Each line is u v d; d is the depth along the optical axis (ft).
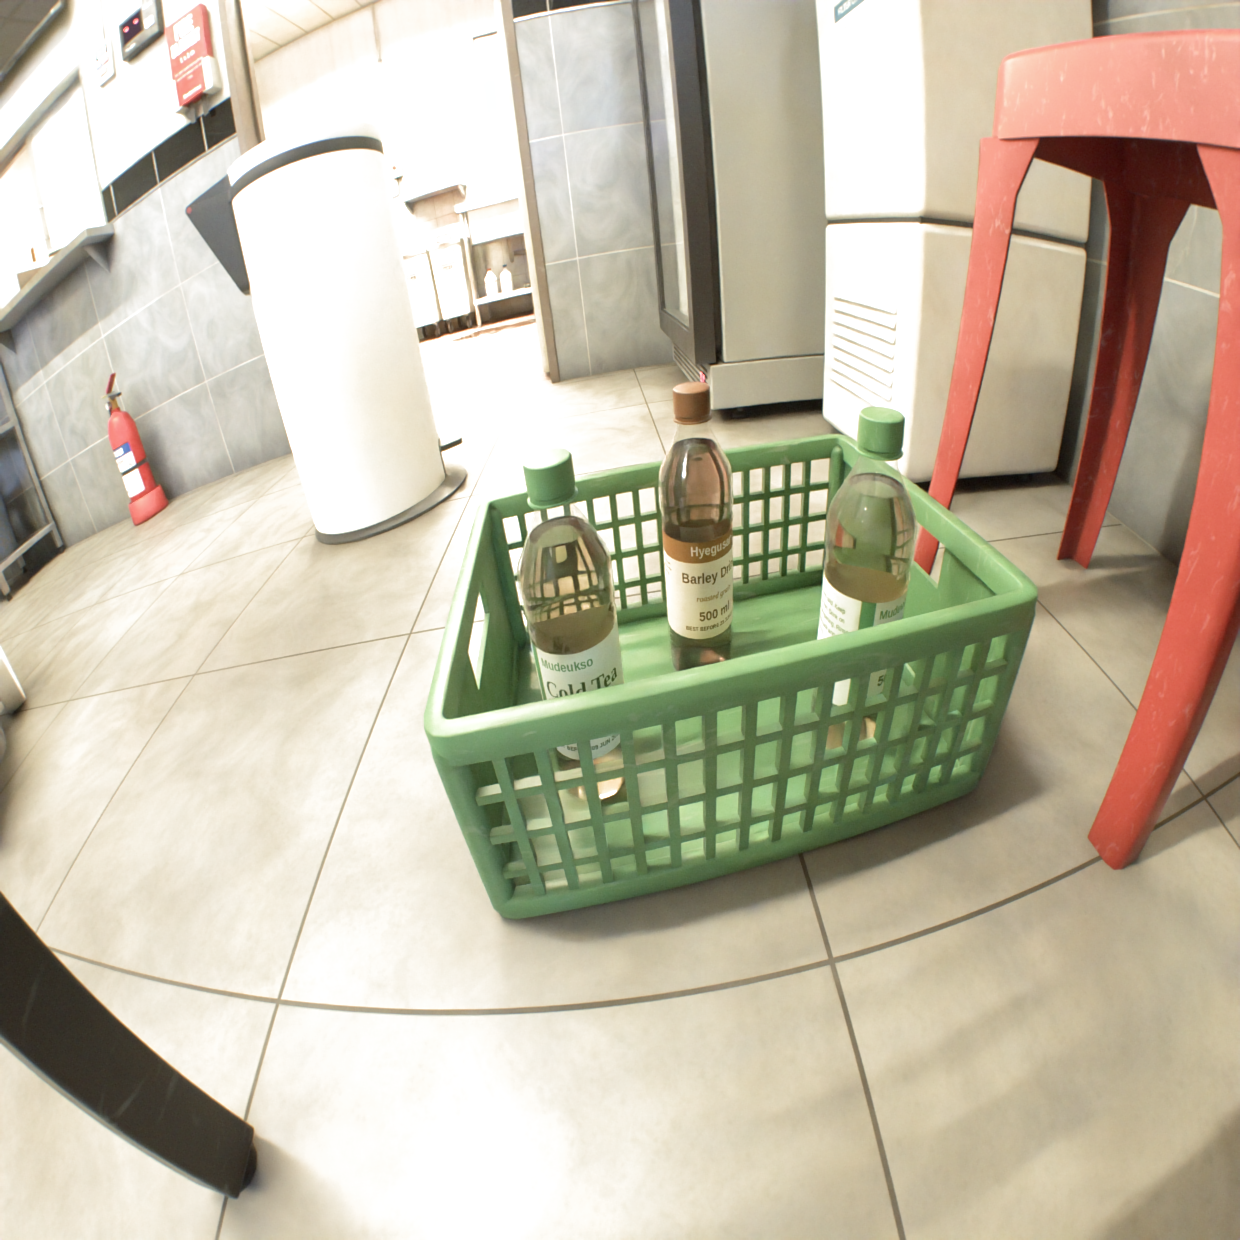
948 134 1.551
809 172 2.710
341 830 1.351
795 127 2.581
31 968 0.385
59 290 4.065
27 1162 0.553
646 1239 0.639
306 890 1.207
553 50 3.869
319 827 1.365
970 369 1.231
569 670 1.086
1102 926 0.797
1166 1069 0.544
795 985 0.914
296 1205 0.667
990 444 2.198
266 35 9.427
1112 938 0.770
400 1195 0.701
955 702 1.194
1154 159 0.900
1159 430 1.608
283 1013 0.958
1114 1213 0.433
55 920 1.098
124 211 3.872
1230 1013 0.532
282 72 10.767
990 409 2.113
